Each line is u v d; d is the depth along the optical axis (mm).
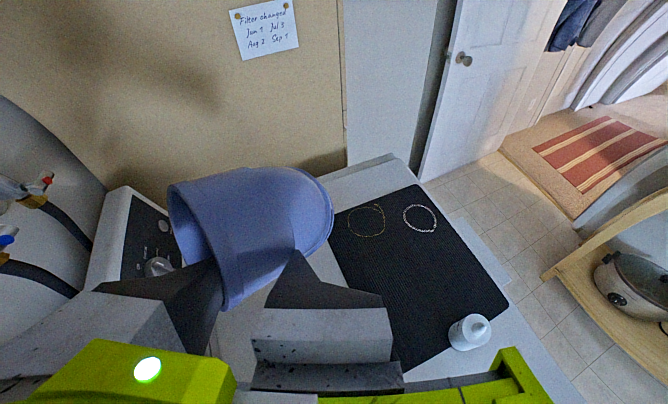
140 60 347
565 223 1471
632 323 917
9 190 245
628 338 883
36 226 300
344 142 678
